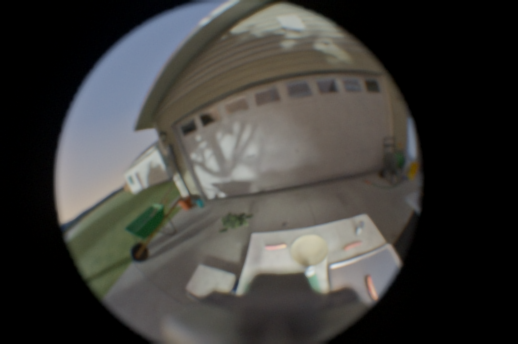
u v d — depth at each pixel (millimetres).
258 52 1178
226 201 2625
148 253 1445
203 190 2975
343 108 1302
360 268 231
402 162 722
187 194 3033
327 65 958
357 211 1055
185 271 1139
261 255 540
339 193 1530
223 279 720
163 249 1593
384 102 804
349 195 1374
